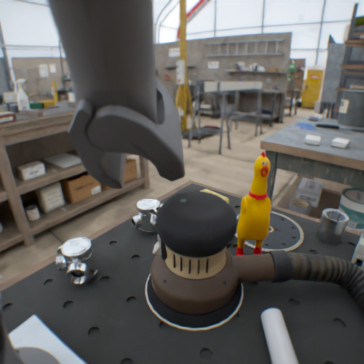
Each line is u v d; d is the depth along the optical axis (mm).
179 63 4254
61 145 2201
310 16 8846
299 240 372
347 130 1214
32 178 1653
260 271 261
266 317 231
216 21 11387
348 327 230
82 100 161
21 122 1413
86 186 2084
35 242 1723
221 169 3086
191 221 217
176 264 246
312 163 892
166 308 252
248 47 6006
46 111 1758
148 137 185
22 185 1542
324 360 202
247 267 264
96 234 405
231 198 513
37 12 7345
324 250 349
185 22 4010
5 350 131
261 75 6073
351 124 1348
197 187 564
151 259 344
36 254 1599
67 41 128
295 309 257
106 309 263
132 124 172
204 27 11900
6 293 275
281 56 5583
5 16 6704
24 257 1563
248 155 3617
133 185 2428
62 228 1903
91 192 2142
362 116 1305
